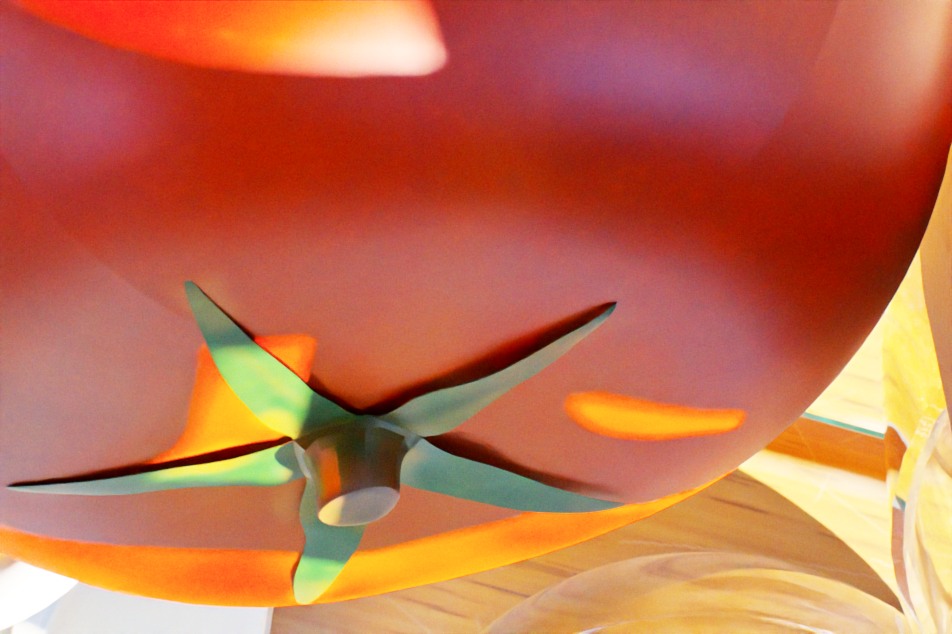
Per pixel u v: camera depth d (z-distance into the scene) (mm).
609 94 103
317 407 113
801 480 319
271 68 98
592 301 110
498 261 106
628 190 106
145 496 120
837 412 315
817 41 108
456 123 101
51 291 105
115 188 100
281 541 125
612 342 113
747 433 122
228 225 101
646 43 103
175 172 99
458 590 329
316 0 97
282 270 103
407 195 102
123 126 98
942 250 138
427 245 104
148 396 111
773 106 107
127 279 103
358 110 99
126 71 97
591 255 108
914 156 116
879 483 320
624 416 118
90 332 107
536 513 125
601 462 121
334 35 98
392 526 125
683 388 117
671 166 106
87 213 101
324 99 99
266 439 117
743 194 109
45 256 103
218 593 130
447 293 107
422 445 118
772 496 320
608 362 114
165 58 97
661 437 120
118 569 127
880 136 112
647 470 123
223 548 125
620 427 119
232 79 98
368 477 115
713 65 105
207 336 106
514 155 103
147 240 102
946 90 118
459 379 114
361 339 109
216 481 119
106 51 97
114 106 98
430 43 99
